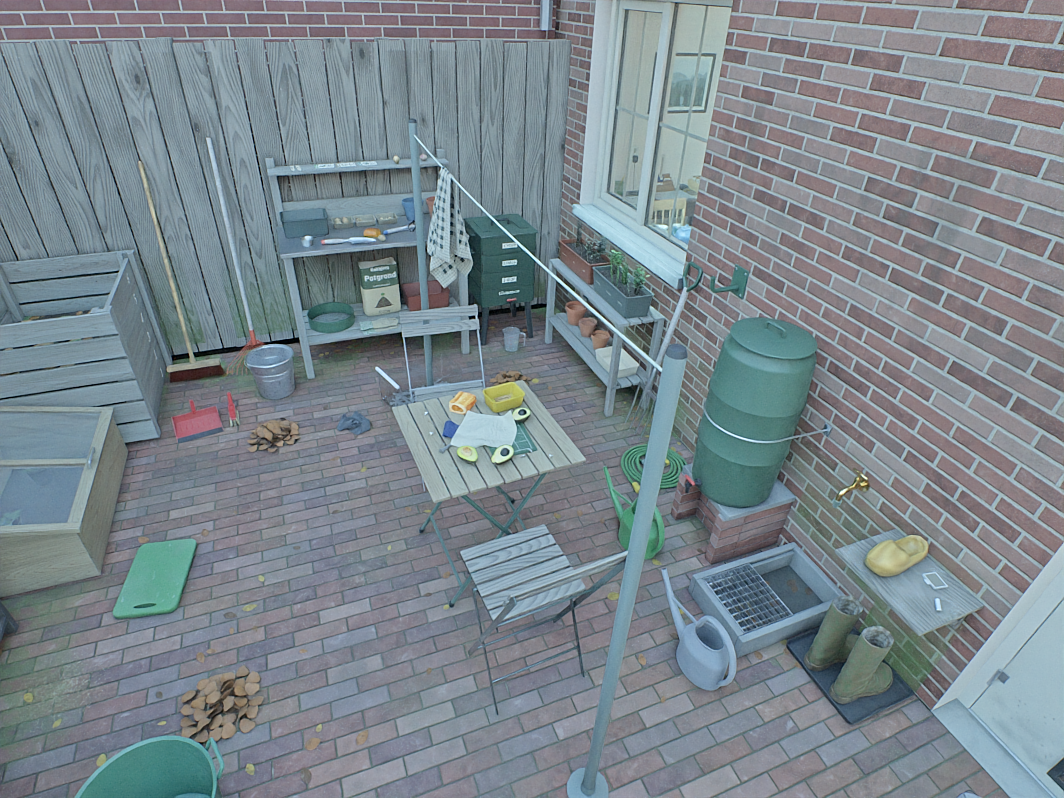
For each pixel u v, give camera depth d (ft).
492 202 14.121
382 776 6.562
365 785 6.480
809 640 8.141
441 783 6.536
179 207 11.801
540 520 9.831
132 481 10.191
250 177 11.980
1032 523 5.881
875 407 7.389
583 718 7.185
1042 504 5.763
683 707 7.335
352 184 12.767
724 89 8.813
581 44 12.454
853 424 7.752
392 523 9.652
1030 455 5.791
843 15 6.786
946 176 6.061
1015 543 6.072
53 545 8.046
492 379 13.145
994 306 5.860
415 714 7.145
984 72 5.538
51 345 9.565
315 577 8.723
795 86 7.611
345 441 11.320
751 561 8.811
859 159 6.959
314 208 12.669
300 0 11.333
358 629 8.057
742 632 7.818
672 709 7.311
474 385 10.110
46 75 10.548
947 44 5.797
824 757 6.890
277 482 10.316
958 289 6.164
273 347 12.481
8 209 10.776
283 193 12.366
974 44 5.570
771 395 7.521
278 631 7.979
